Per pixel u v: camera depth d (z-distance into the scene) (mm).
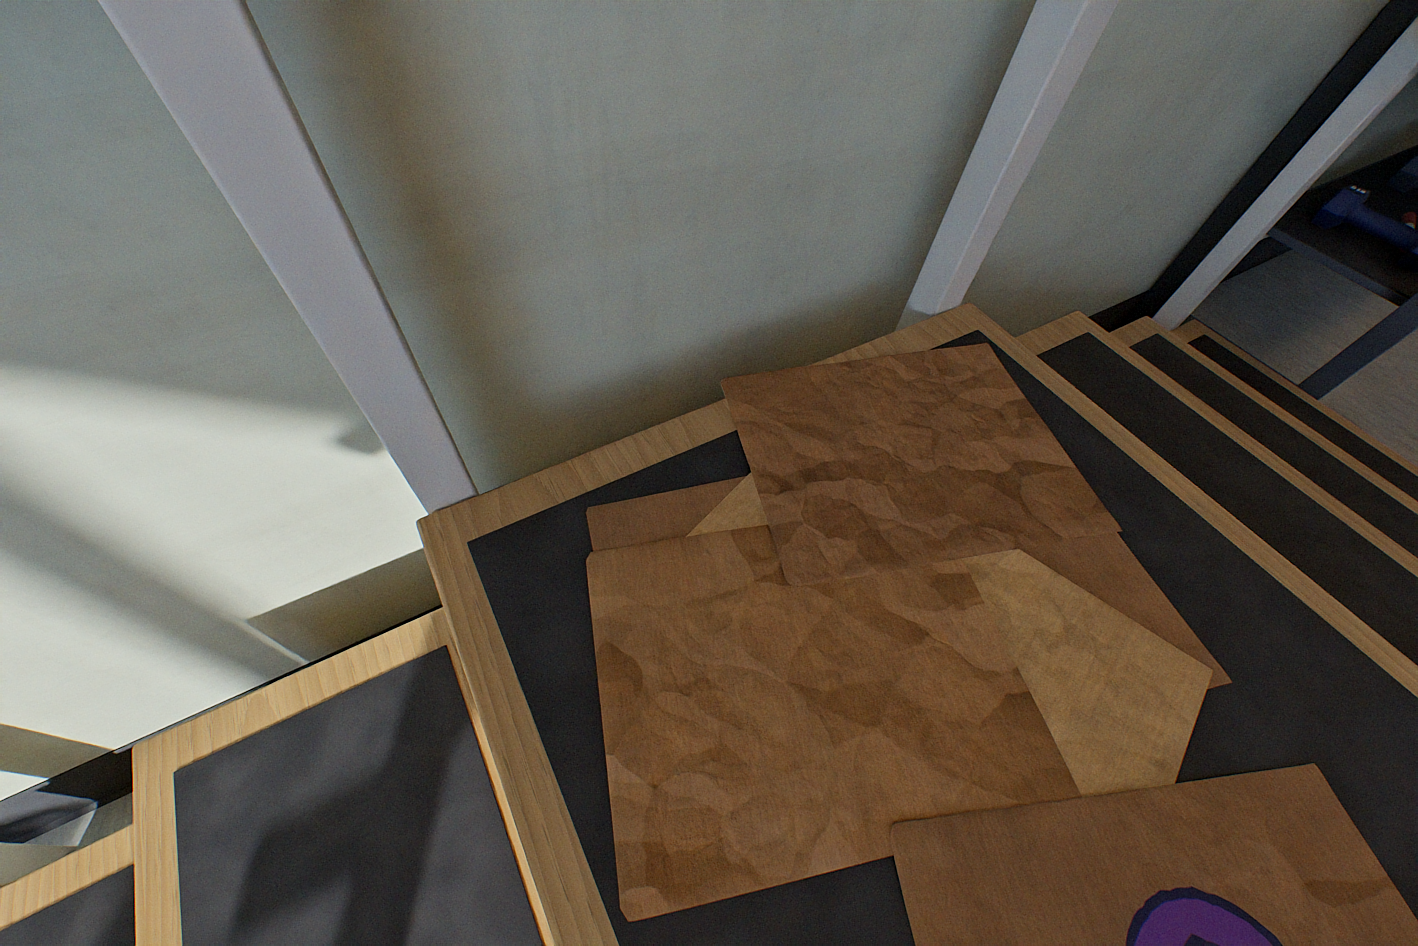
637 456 499
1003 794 357
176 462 441
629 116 418
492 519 457
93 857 562
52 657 519
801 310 693
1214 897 334
